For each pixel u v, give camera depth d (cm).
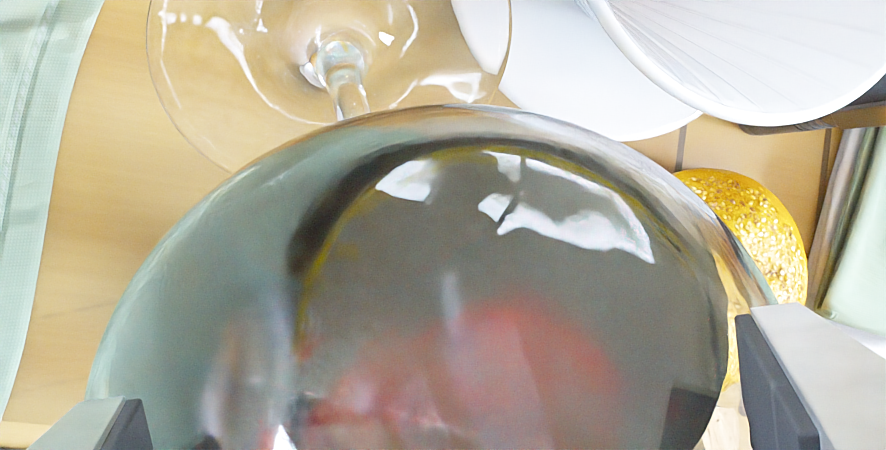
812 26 38.8
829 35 38.3
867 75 36.9
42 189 38.6
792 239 45.4
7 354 38.1
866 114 41.6
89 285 39.2
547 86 40.9
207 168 40.7
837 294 47.8
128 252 39.7
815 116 36.1
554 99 41.1
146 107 40.0
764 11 39.9
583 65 41.3
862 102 42.2
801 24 39.0
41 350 38.7
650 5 42.0
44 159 38.7
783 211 45.9
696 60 38.2
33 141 38.6
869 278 48.8
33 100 38.6
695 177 45.2
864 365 14.1
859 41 37.7
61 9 39.0
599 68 41.5
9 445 38.4
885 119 41.0
